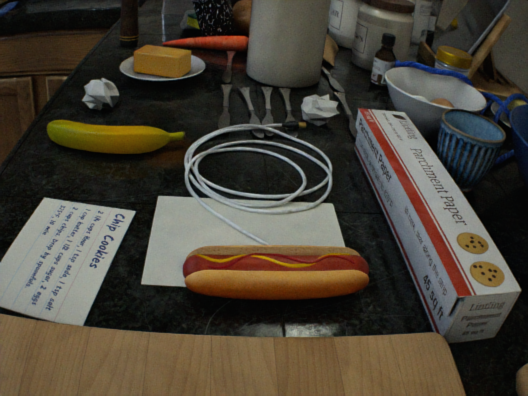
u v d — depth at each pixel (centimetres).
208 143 58.4
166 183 50.4
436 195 42.9
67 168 51.0
